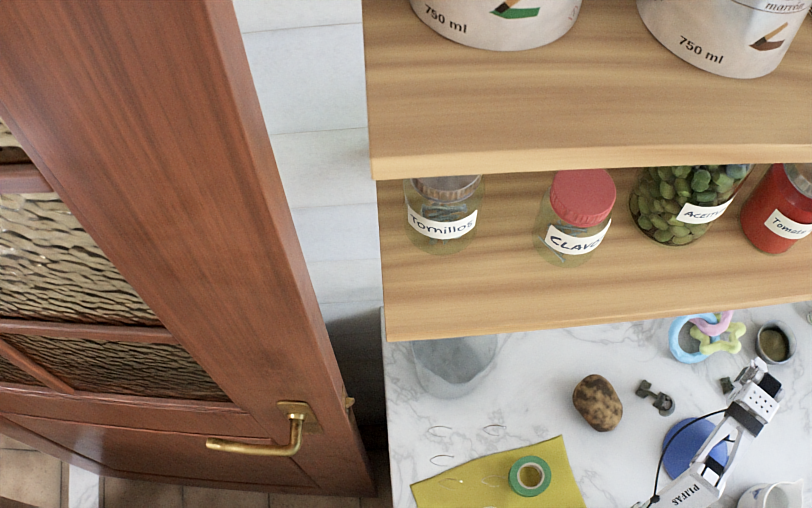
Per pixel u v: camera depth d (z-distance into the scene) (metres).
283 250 0.463
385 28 0.384
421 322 0.633
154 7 0.262
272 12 0.541
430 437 1.017
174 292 0.533
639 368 1.059
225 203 0.408
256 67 0.600
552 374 1.058
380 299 1.094
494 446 1.009
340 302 1.096
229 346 0.649
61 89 0.307
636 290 0.644
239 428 1.002
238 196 0.400
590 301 0.640
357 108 0.666
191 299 0.545
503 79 0.366
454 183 0.569
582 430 1.016
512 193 0.694
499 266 0.658
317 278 1.008
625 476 0.980
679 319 1.039
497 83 0.364
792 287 0.642
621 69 0.370
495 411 1.033
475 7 0.347
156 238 0.450
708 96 0.362
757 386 0.776
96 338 0.662
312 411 0.878
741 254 0.660
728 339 1.076
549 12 0.351
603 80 0.366
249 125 0.353
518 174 0.704
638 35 0.383
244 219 0.425
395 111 0.356
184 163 0.369
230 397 0.842
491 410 1.034
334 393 0.791
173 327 0.616
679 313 0.643
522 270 0.656
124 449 1.291
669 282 0.647
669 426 1.013
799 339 1.071
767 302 0.644
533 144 0.346
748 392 0.774
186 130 0.341
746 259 0.658
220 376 0.746
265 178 0.397
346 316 1.148
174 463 1.405
